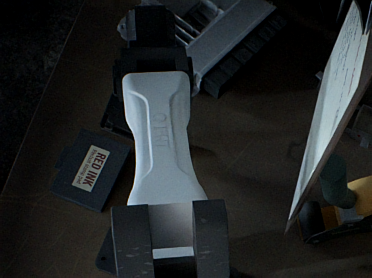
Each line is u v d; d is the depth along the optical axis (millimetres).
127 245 467
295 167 962
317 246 934
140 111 547
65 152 882
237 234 916
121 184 903
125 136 781
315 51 1027
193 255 562
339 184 744
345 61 519
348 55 508
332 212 942
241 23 967
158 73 581
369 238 954
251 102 978
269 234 925
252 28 965
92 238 874
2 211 860
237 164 946
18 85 1863
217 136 952
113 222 460
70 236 869
